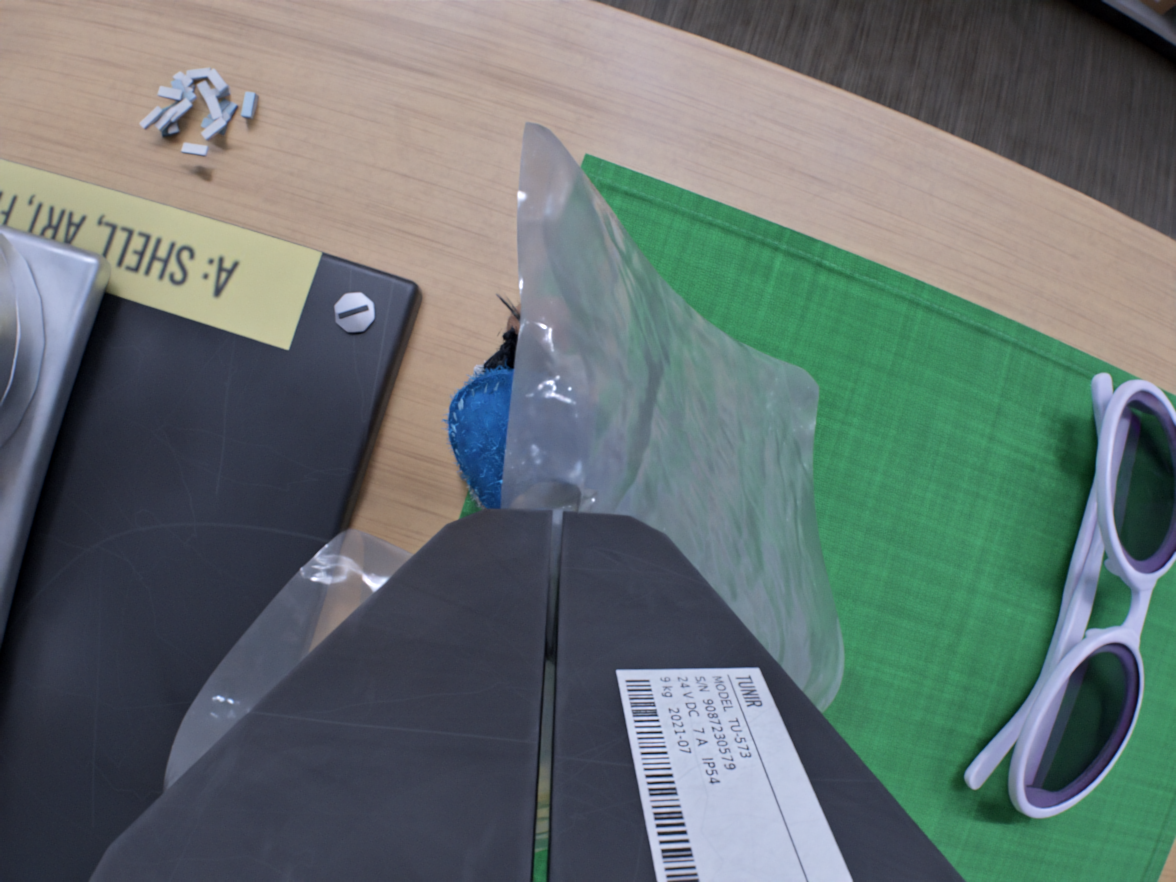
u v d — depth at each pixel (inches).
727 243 8.34
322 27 8.28
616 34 8.51
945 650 8.39
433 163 8.32
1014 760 7.45
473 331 8.30
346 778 2.29
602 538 3.76
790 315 8.37
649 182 8.30
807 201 8.61
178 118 7.93
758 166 8.58
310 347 7.72
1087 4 46.43
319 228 8.22
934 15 46.26
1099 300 8.84
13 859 7.32
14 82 8.00
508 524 3.84
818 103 8.65
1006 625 8.45
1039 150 46.49
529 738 2.49
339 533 7.78
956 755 8.37
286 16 8.25
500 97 8.40
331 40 8.28
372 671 2.76
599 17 8.50
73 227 7.55
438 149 8.33
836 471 8.36
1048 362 8.58
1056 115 46.68
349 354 7.74
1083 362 8.61
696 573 3.52
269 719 2.50
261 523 7.63
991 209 8.77
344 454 7.71
